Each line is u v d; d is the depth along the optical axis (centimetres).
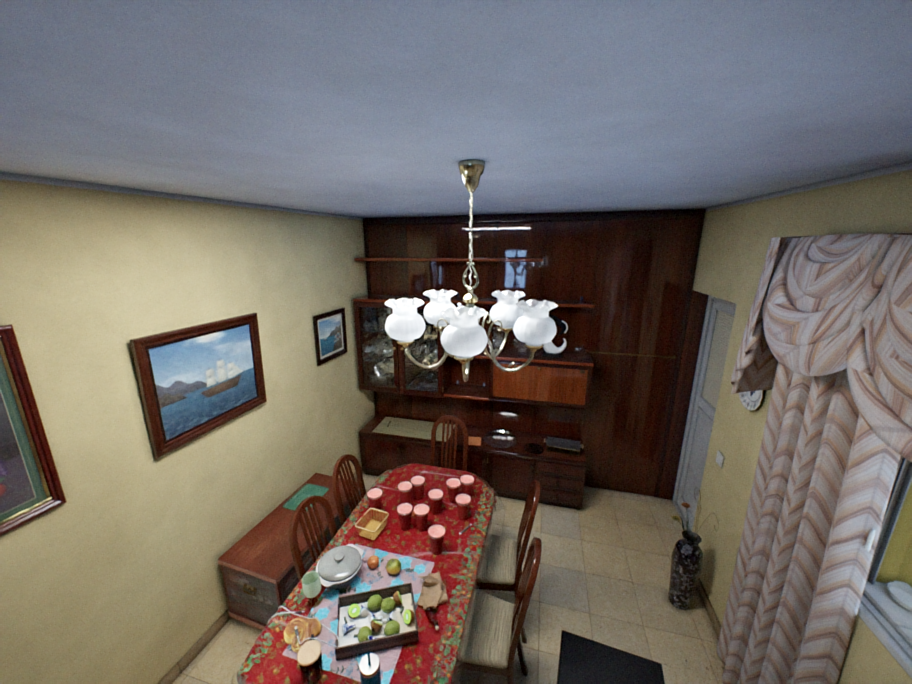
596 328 339.5
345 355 359.2
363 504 244.8
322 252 314.1
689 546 241.4
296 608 175.4
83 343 161.7
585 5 42.8
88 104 71.5
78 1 41.5
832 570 139.7
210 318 219.0
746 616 192.4
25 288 143.1
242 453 248.9
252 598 231.3
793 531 163.2
